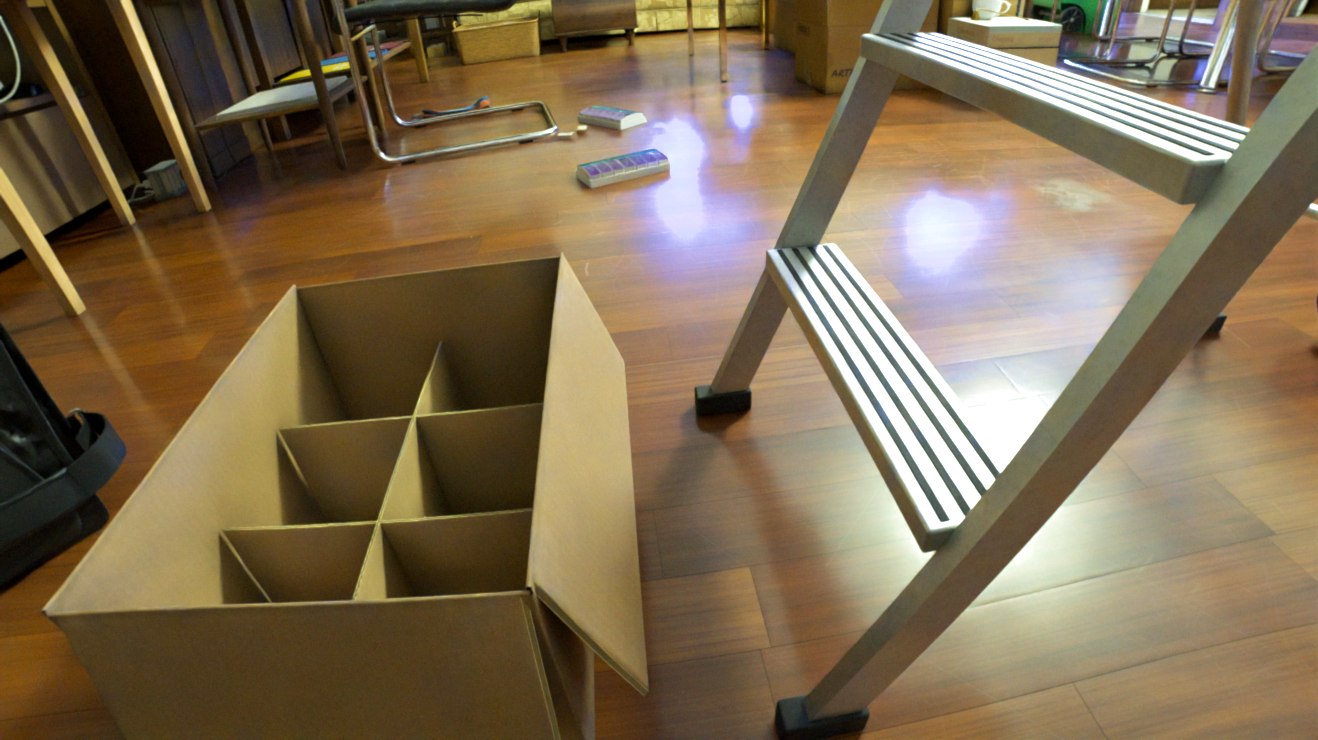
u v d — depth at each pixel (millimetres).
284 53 2592
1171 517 595
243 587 489
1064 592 542
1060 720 447
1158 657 477
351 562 495
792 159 1608
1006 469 333
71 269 1436
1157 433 699
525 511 474
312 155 2097
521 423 590
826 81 2189
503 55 3486
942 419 439
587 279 1126
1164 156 256
